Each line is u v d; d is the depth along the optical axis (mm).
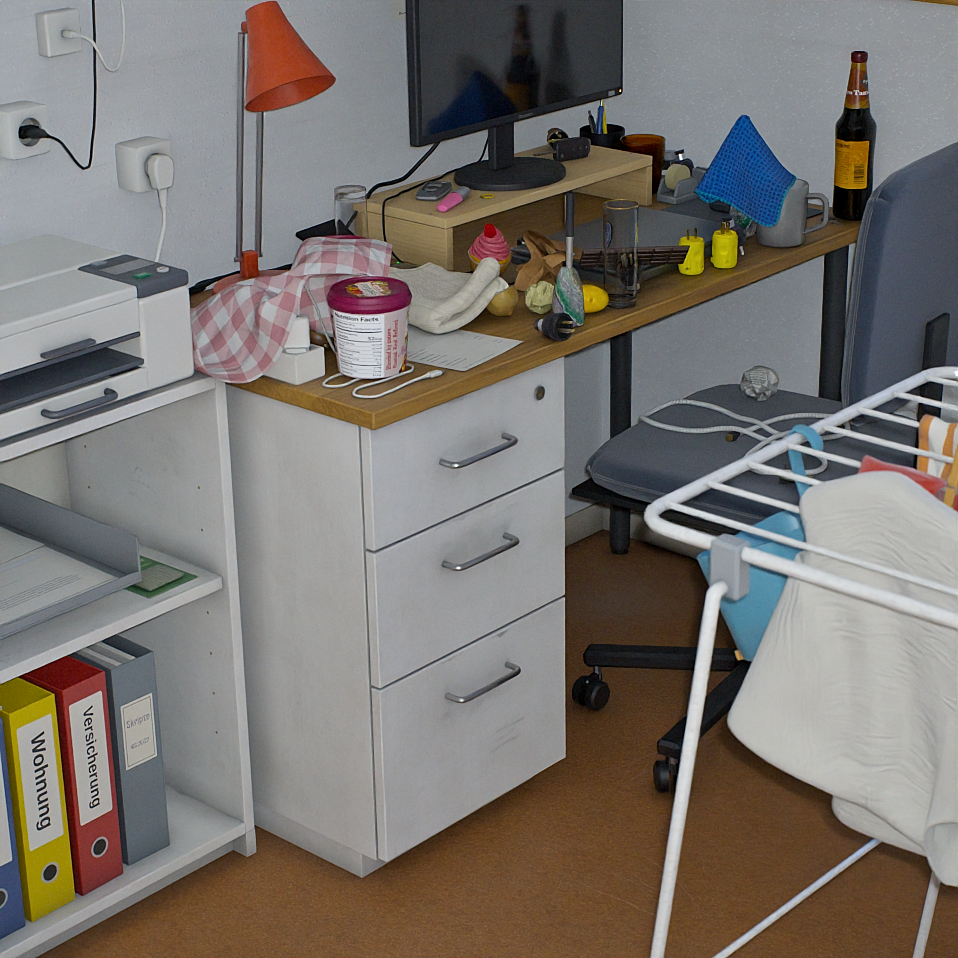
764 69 3733
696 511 2016
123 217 3212
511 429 3051
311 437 2910
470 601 3074
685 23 3817
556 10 3514
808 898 3067
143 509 3118
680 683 3683
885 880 3106
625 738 3508
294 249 3491
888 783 2011
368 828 3076
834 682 2008
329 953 2964
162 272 2842
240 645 3079
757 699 2034
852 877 3115
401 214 3409
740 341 3941
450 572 3025
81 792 2953
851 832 3229
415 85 3322
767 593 2182
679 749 3282
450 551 3014
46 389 2725
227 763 3162
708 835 3228
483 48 3409
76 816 2956
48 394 2725
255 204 3404
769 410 3469
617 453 3313
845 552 1972
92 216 3168
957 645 1921
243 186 3376
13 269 2868
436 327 3076
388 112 3577
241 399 2987
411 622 2987
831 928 2997
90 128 3127
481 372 2941
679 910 3045
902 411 3747
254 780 3229
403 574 2950
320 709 3070
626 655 3554
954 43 3473
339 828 3122
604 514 4285
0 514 3082
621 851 3192
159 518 3098
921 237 3018
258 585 3083
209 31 3250
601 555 4182
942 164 3018
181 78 3231
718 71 3799
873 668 1983
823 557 1982
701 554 2250
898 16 3527
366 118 3542
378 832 3066
